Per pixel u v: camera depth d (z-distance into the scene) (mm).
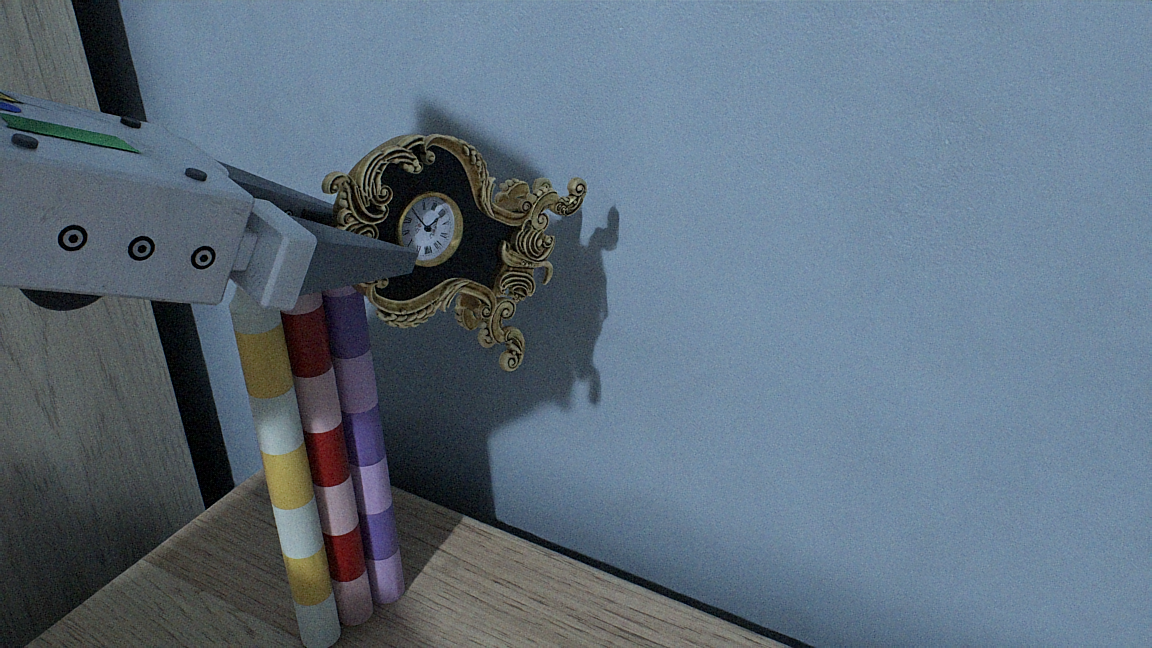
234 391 703
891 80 379
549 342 529
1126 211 358
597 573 537
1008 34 351
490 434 586
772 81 403
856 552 488
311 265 318
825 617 517
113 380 633
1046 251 378
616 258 482
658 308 482
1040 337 394
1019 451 420
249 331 403
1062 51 345
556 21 440
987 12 352
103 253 275
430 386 594
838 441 464
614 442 537
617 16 425
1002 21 350
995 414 418
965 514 447
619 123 447
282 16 521
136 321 637
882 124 388
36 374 585
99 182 265
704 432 503
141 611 519
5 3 518
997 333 402
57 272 268
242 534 567
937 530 458
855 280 423
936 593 474
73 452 620
